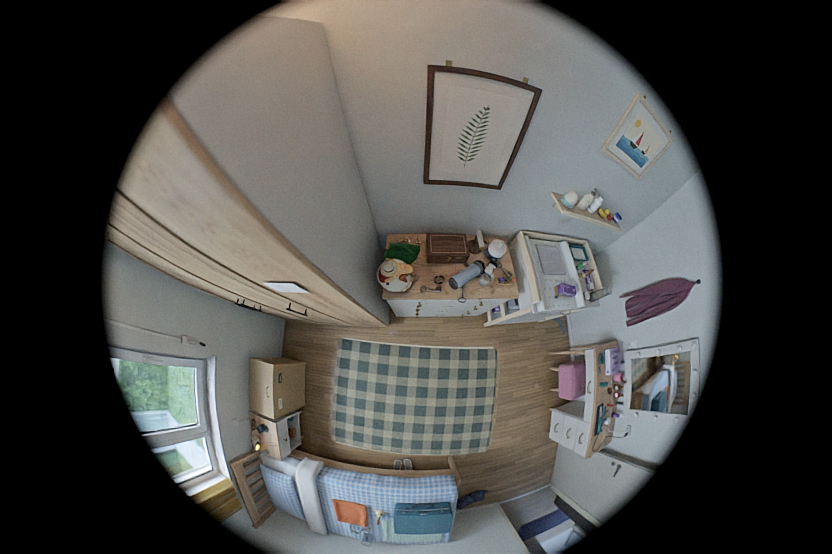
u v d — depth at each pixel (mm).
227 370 886
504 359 1675
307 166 333
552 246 1102
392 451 1329
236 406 852
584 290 1008
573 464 785
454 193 881
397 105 446
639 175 369
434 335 1794
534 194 804
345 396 1554
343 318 1302
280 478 684
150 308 296
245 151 151
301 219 350
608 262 1149
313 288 582
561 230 1068
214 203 153
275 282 525
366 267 953
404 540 473
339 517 565
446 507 640
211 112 62
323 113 328
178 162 64
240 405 901
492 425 1410
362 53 240
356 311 939
